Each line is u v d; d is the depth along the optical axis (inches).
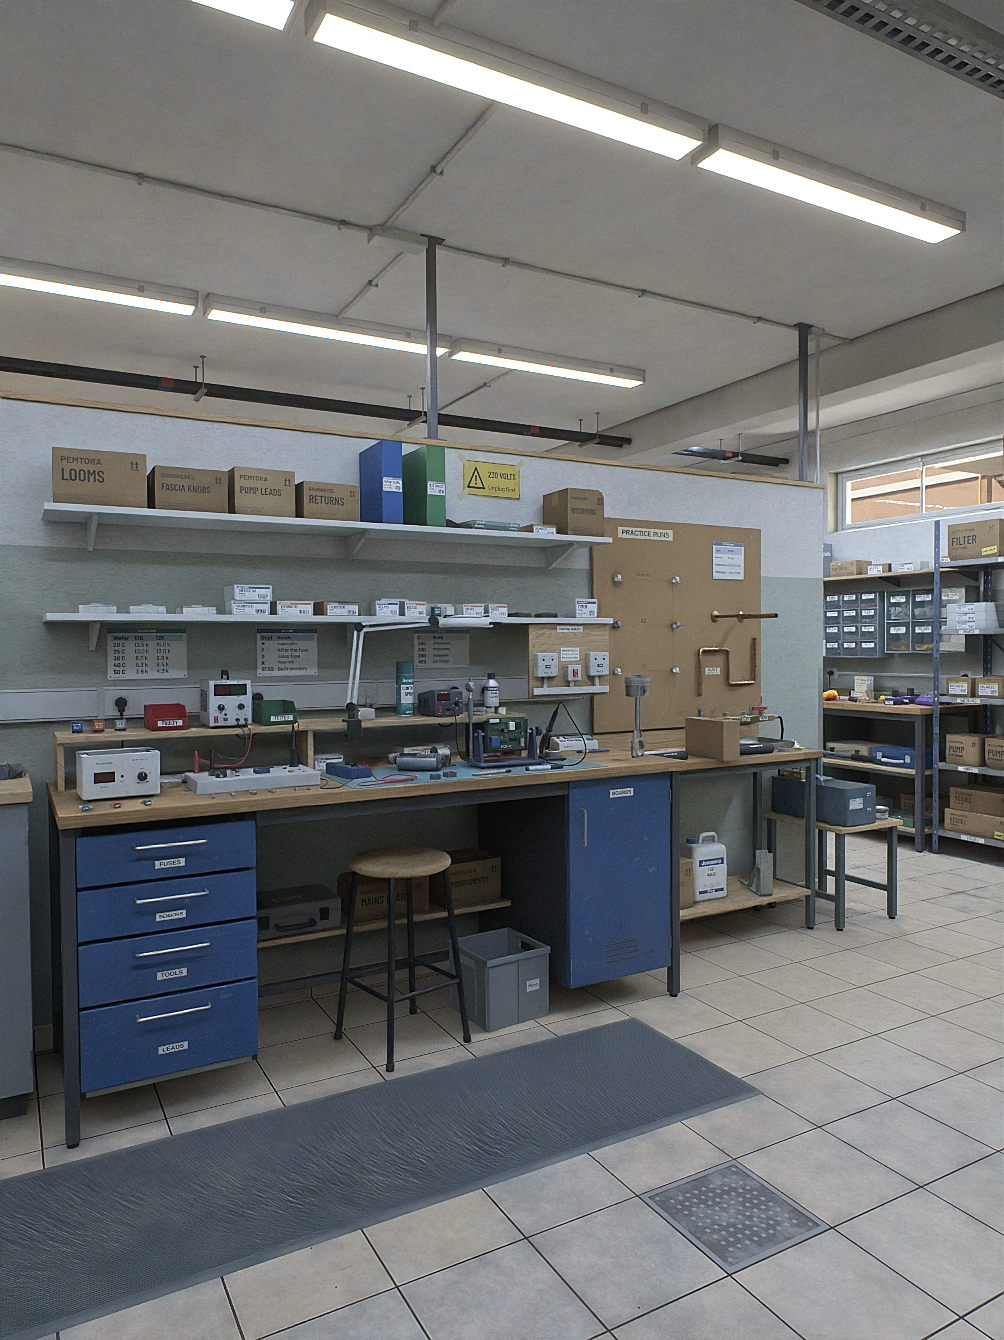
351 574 130.58
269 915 115.94
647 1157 87.80
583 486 149.88
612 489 152.75
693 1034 115.37
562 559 148.14
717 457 267.56
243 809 96.35
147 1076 93.50
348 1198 81.38
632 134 103.91
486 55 91.66
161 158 113.48
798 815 164.94
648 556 155.07
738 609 165.37
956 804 209.04
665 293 158.45
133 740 116.68
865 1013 121.48
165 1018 94.25
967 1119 94.35
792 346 187.32
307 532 124.68
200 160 114.01
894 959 142.04
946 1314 67.04
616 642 152.13
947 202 126.36
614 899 122.20
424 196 123.58
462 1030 117.04
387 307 164.04
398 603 124.82
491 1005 116.52
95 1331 66.00
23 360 175.60
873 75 97.91
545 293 158.05
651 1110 96.32
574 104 98.05
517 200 124.88
